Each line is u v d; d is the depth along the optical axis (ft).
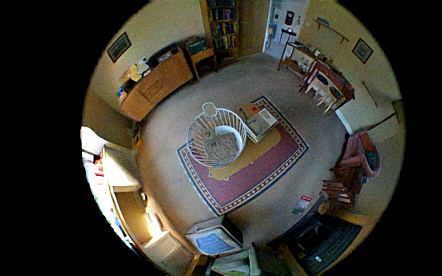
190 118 3.937
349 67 1.830
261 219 2.568
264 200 2.876
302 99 4.540
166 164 3.158
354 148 2.276
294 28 5.213
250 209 2.742
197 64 4.640
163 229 1.738
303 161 3.392
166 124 3.813
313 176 3.145
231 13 1.977
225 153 1.938
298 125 3.953
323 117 4.212
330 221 1.536
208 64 5.035
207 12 1.423
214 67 4.717
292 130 3.843
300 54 4.069
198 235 1.379
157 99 3.436
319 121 4.098
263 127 1.969
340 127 4.064
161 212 2.216
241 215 2.639
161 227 1.634
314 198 2.764
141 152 3.192
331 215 1.748
